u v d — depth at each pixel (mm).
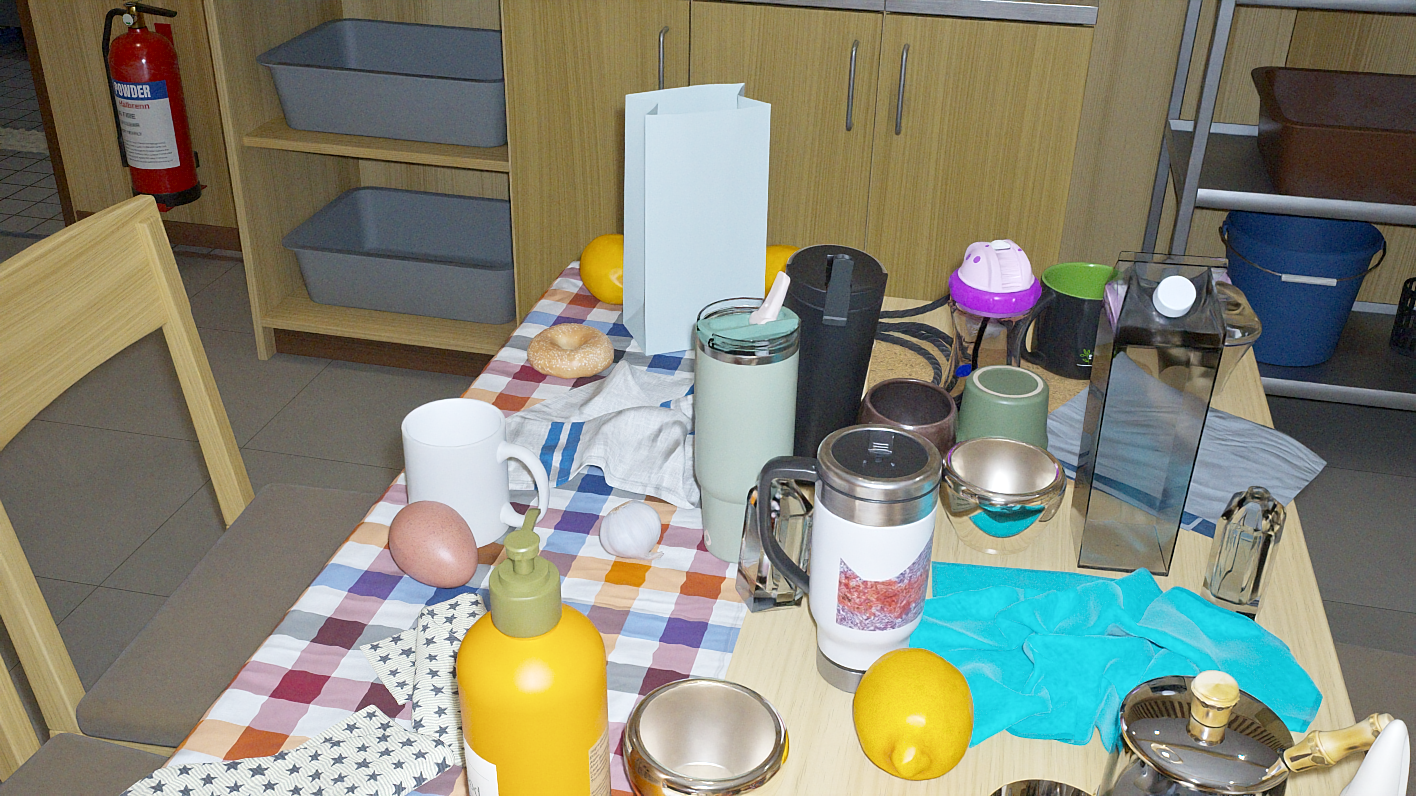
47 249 1424
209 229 3460
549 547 1107
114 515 2431
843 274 1062
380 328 2875
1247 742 777
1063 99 2320
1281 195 2396
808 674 978
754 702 870
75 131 3422
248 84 2753
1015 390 1155
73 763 1284
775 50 2388
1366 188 2401
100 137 3414
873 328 1115
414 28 2986
